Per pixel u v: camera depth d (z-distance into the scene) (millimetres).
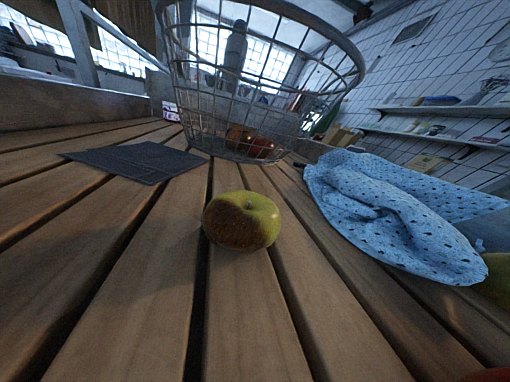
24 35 3327
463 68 1444
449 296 120
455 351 84
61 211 114
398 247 149
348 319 86
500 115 1209
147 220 116
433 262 135
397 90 1946
